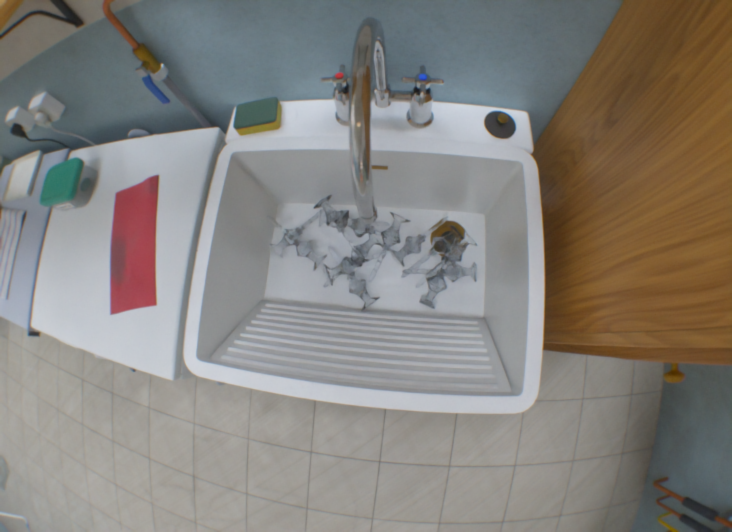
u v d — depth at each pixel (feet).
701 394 2.749
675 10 0.601
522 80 1.649
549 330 1.890
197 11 1.301
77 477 4.364
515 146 1.845
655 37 0.765
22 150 2.597
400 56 1.641
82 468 4.403
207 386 4.541
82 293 2.026
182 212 2.041
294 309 2.590
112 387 4.708
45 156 2.491
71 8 1.045
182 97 1.946
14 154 2.664
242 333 2.185
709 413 2.489
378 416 4.202
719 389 2.425
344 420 4.238
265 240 2.755
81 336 1.950
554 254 1.918
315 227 2.880
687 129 0.716
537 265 1.678
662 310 0.877
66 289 2.059
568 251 1.722
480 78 1.715
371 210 1.312
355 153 1.045
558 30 1.216
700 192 0.690
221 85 1.952
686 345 0.722
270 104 1.981
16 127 1.849
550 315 1.903
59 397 4.791
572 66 1.423
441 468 3.932
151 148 2.217
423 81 1.578
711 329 0.617
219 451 4.296
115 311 1.941
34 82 1.554
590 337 1.385
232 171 2.102
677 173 0.801
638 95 0.970
